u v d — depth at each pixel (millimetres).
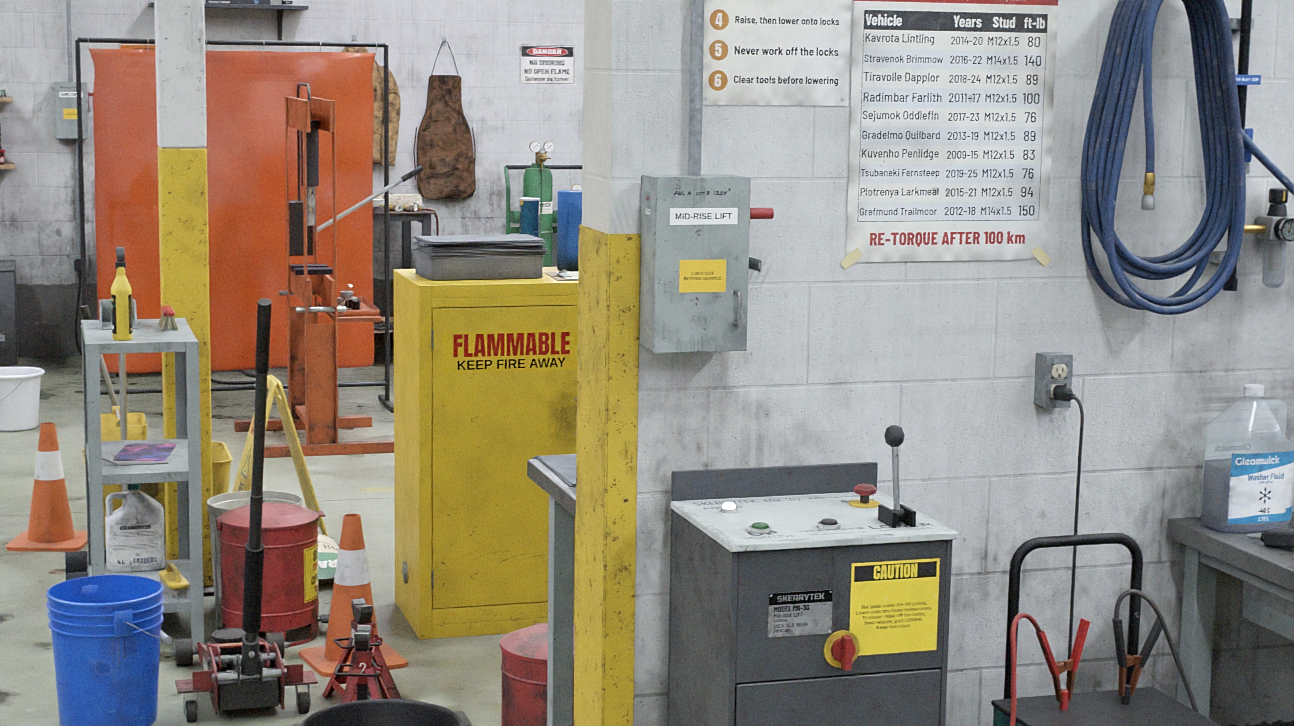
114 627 5421
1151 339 4180
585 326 3981
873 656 3670
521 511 6460
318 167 9432
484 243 6416
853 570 3632
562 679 4735
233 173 10189
